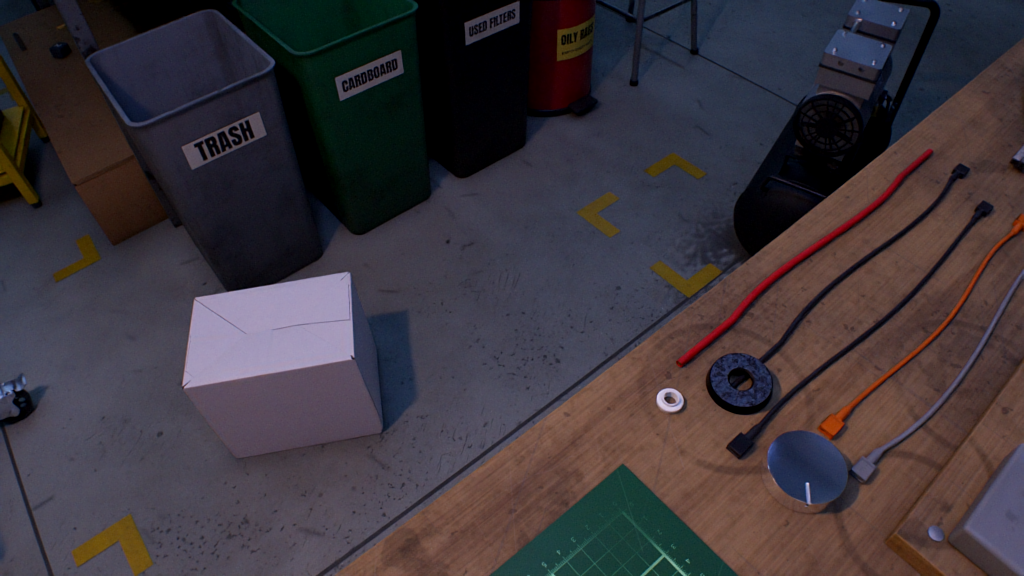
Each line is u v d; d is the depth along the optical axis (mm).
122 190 1701
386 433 1385
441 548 338
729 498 350
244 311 1257
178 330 1578
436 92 1710
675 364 407
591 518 343
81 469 1342
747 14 2501
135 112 1497
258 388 1183
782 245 470
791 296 439
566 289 1625
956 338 412
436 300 1615
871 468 352
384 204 1748
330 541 1238
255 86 1291
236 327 1364
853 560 326
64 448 1375
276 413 1253
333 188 1662
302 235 1624
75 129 1752
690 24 2454
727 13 2508
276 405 1233
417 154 1712
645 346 417
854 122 1277
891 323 422
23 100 1984
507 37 1659
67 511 1282
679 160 1930
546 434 379
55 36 2123
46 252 1771
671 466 364
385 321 1577
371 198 1702
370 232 1775
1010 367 396
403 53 1480
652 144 1984
